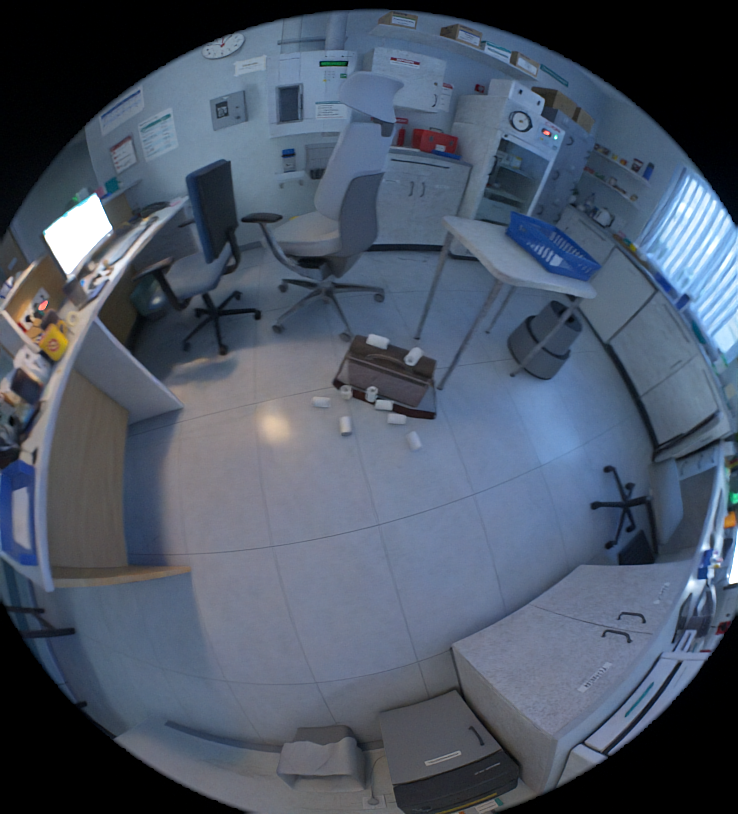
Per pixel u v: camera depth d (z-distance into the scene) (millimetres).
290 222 982
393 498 980
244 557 824
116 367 637
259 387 1144
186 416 1048
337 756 273
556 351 1141
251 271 1560
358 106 302
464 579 850
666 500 545
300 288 1474
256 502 925
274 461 1003
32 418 208
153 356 1189
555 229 673
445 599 812
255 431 1051
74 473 455
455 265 1759
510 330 1470
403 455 1059
